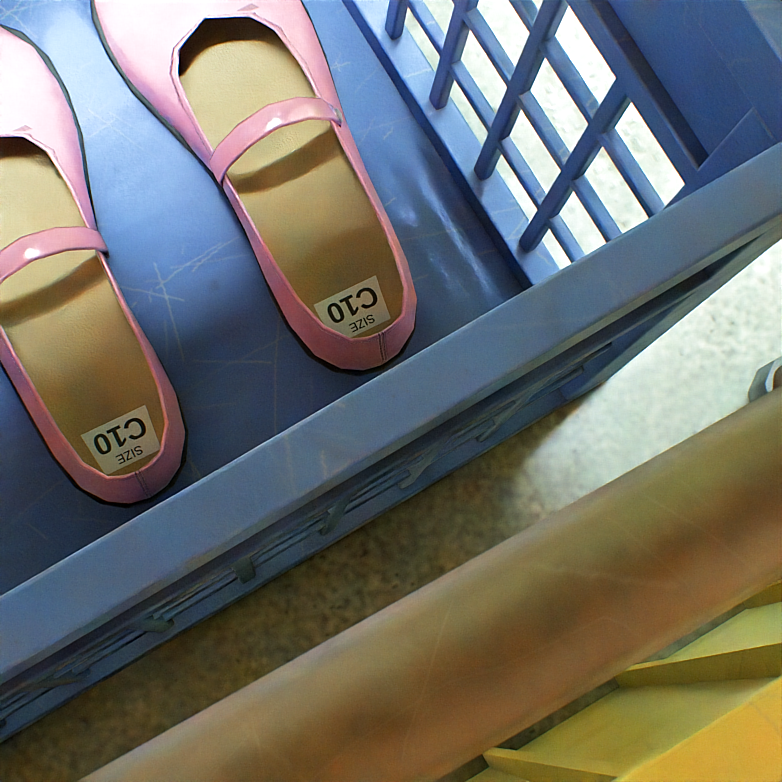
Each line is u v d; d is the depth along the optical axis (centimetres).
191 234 53.3
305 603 52.3
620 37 35.5
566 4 38.6
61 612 26.2
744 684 36.0
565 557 16.2
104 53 54.2
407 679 15.7
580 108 40.8
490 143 49.6
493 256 53.9
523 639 15.8
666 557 16.1
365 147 54.3
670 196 55.7
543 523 16.9
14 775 50.6
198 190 53.6
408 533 52.9
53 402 50.8
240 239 53.4
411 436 28.1
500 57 44.9
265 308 53.0
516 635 15.8
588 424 54.0
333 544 52.7
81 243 49.5
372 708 15.6
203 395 52.4
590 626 16.0
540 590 16.0
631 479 16.9
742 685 36.0
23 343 51.2
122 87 54.1
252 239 51.5
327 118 51.0
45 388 50.9
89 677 49.2
